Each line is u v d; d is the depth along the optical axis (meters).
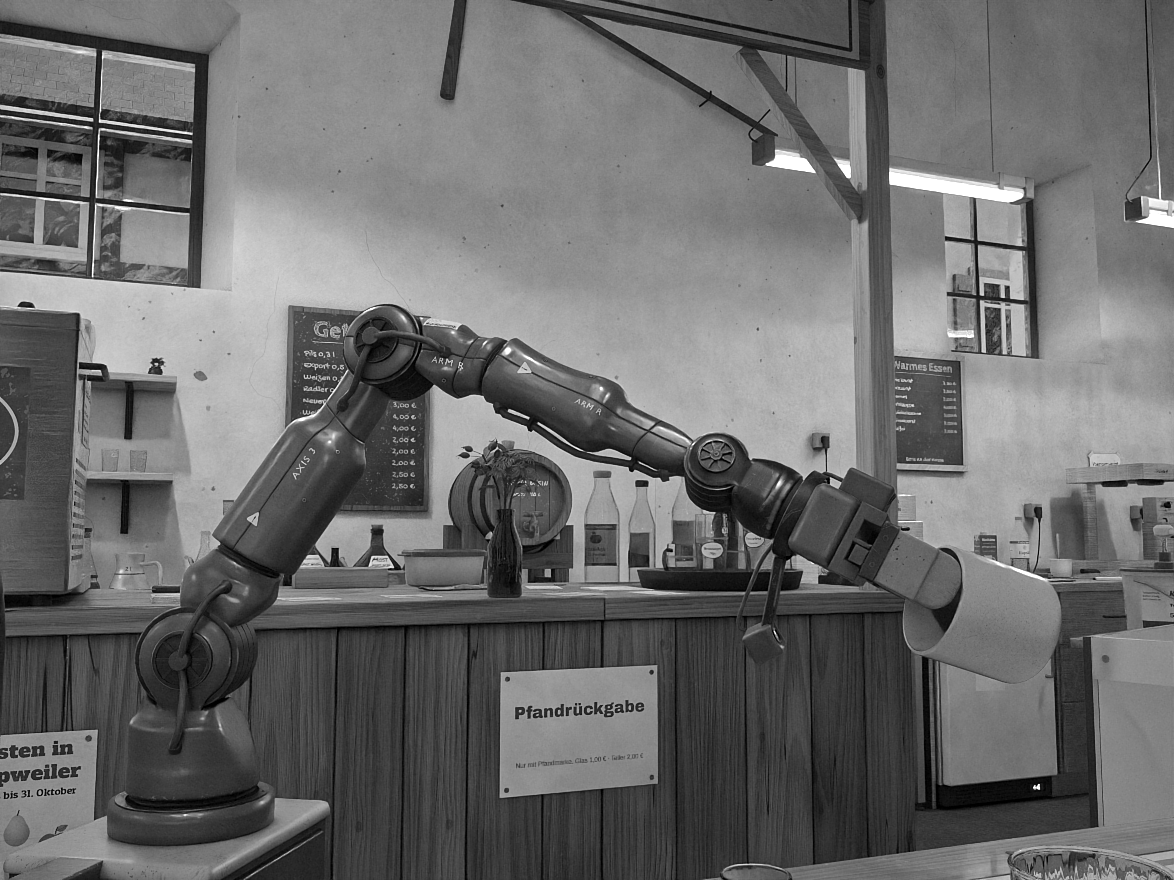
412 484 4.093
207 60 4.311
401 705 1.767
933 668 4.278
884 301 2.233
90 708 1.595
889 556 0.721
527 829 1.831
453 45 4.239
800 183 4.924
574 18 4.499
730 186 4.786
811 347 4.866
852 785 2.080
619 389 0.849
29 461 1.608
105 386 3.689
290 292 4.012
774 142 3.888
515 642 1.852
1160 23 5.935
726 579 2.124
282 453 0.890
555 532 3.703
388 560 3.531
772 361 4.783
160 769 0.839
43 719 1.571
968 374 5.191
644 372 4.537
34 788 1.557
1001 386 5.261
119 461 3.741
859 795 2.084
